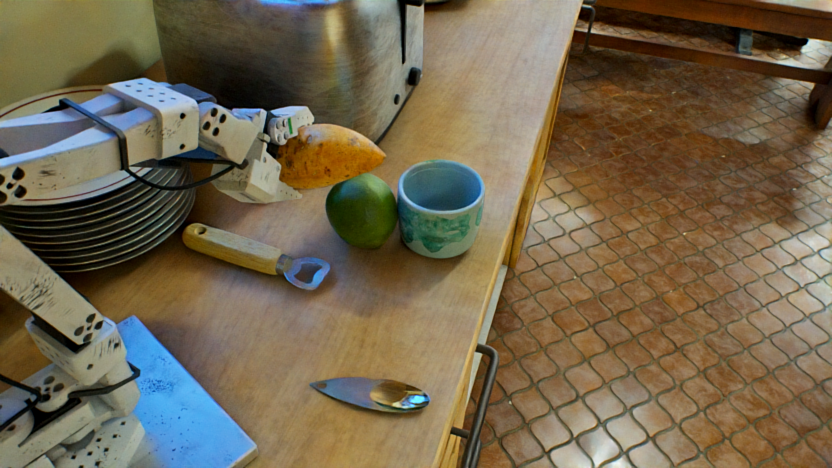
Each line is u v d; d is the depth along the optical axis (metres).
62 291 0.374
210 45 0.686
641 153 2.340
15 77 0.705
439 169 0.664
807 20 2.249
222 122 0.433
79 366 0.410
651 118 2.510
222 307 0.600
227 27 0.667
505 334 1.724
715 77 2.759
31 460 0.427
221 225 0.680
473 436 0.652
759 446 1.509
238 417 0.518
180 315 0.591
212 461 0.475
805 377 1.654
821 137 2.455
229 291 0.614
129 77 0.880
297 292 0.616
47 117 0.371
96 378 0.424
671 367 1.663
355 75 0.688
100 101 0.394
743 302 1.834
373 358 0.564
